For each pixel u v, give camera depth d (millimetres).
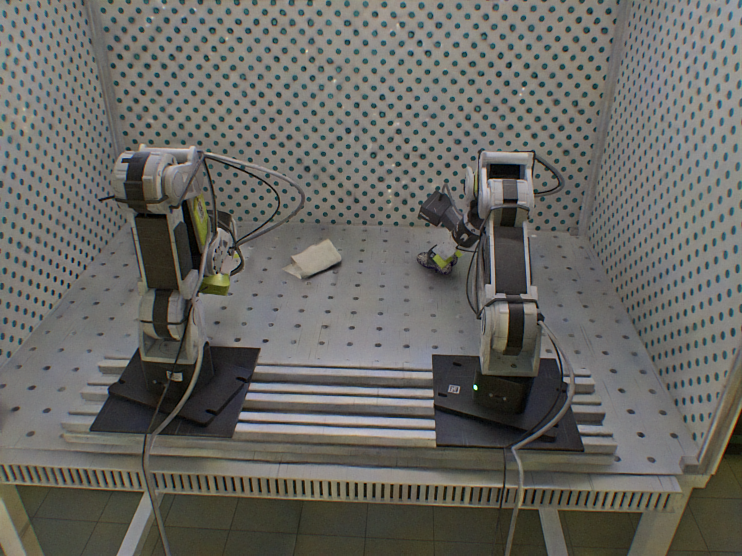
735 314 846
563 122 1420
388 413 973
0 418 971
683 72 1026
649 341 1135
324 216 1562
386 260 1423
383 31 1337
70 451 921
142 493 1973
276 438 909
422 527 1884
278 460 913
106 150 1439
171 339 925
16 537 1051
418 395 976
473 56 1356
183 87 1413
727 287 869
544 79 1374
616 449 895
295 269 1373
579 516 1924
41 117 1169
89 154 1360
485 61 1360
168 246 852
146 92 1422
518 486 841
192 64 1387
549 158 1464
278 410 977
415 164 1485
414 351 1137
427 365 1039
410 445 915
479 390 924
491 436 894
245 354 1047
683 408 990
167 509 1923
